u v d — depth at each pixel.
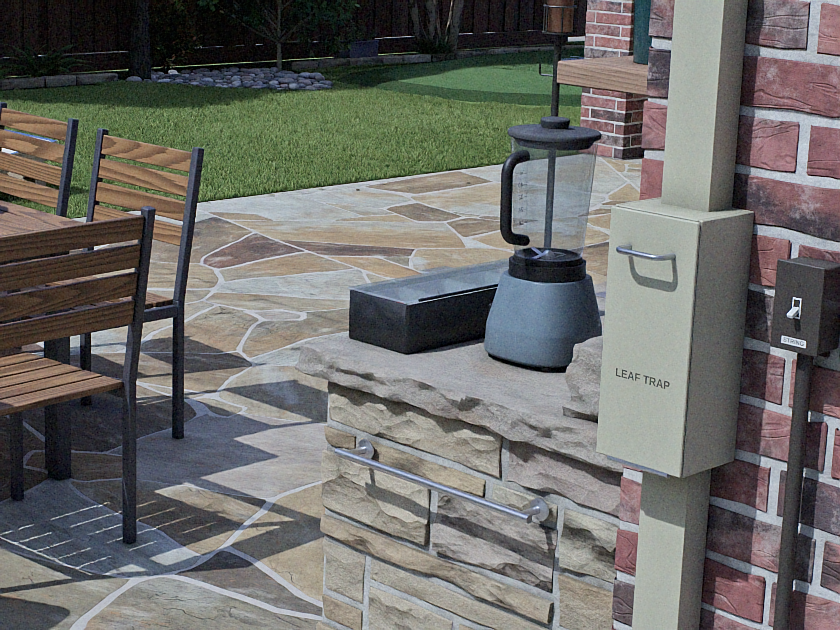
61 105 13.137
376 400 3.029
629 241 2.383
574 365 2.729
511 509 2.765
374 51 17.015
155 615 4.357
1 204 5.391
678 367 2.357
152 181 5.673
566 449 2.718
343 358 3.033
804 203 2.333
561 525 2.784
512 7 19.028
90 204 5.874
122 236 4.512
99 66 15.481
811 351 2.292
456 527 2.934
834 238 2.310
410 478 2.904
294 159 11.111
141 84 14.454
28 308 4.359
